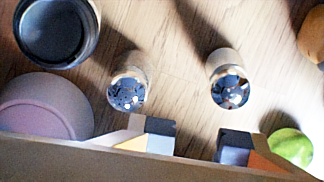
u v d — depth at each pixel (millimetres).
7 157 122
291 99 560
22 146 128
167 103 565
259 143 175
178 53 549
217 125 571
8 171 117
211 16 536
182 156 583
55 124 507
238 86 467
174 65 553
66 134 512
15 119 504
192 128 573
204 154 582
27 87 527
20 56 555
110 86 476
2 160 121
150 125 175
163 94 563
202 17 537
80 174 120
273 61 548
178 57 550
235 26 538
